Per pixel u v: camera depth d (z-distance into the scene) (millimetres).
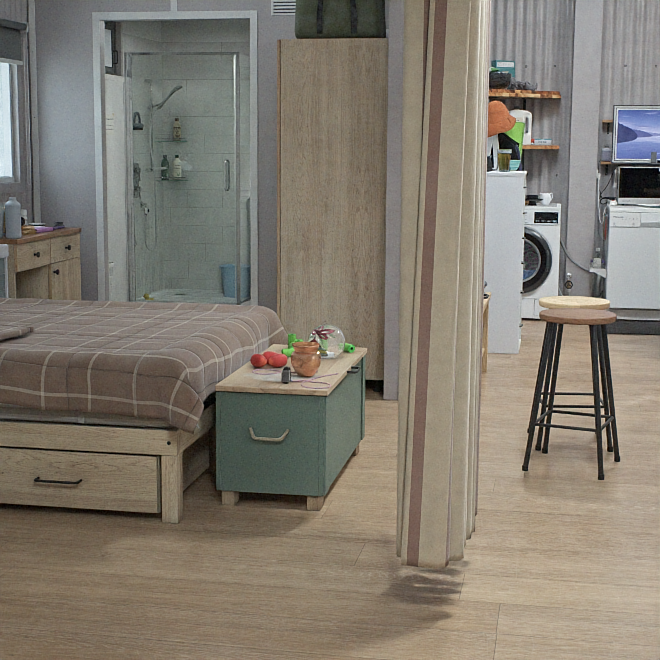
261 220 7537
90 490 4344
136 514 4410
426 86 3205
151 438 4273
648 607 3569
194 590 3677
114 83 9101
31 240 6844
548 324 4977
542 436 5610
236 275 9960
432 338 3292
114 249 9226
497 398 6422
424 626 3419
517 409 6165
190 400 4151
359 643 3301
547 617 3489
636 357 7659
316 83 6349
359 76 6304
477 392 3641
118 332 4847
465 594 3661
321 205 6441
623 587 3727
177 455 4267
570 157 9480
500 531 4250
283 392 4397
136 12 7475
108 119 9001
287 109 6397
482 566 3902
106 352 4305
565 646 3290
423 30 3228
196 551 4022
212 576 3795
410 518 3389
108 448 4308
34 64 7646
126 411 4224
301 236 6485
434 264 3261
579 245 9568
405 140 3293
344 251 6455
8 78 7471
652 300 9066
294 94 6378
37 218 7795
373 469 5032
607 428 5340
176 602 3581
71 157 7698
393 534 4210
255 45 7374
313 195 6440
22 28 7423
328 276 6491
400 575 3816
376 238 6414
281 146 6432
